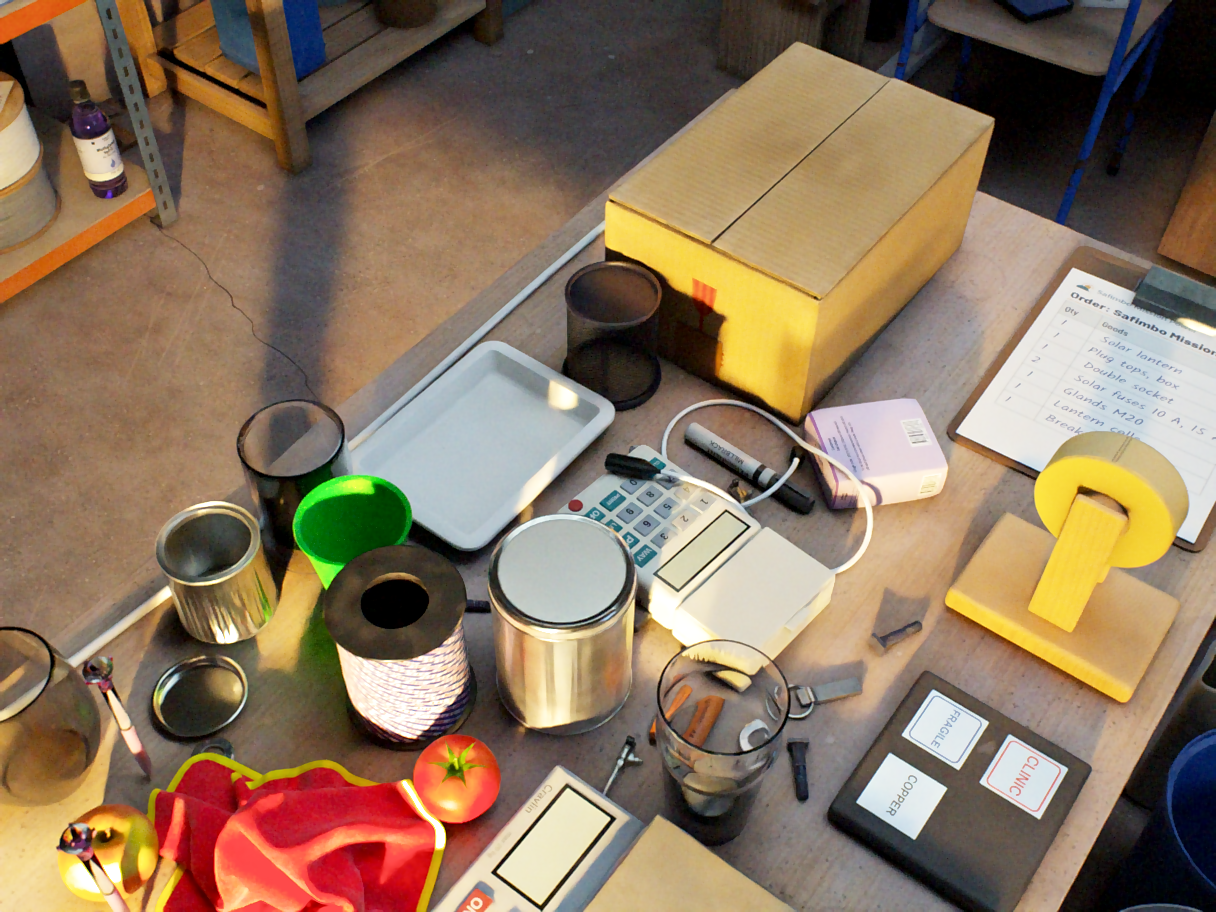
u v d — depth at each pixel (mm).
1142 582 1026
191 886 874
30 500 2201
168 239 2652
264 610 1003
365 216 2710
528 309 1256
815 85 1246
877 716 969
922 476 1082
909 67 3029
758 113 1214
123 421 2323
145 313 2507
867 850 900
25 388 2372
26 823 905
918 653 1006
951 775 921
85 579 2096
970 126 1204
